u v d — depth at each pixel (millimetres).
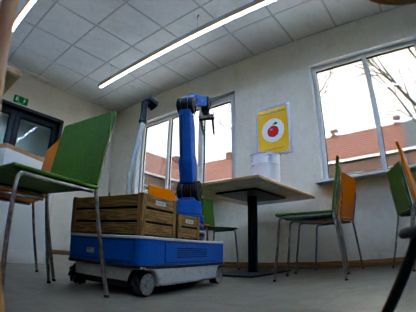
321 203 3117
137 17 3431
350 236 2836
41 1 3021
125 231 1332
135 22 3517
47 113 4785
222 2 3209
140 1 3175
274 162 2914
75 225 1503
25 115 4545
